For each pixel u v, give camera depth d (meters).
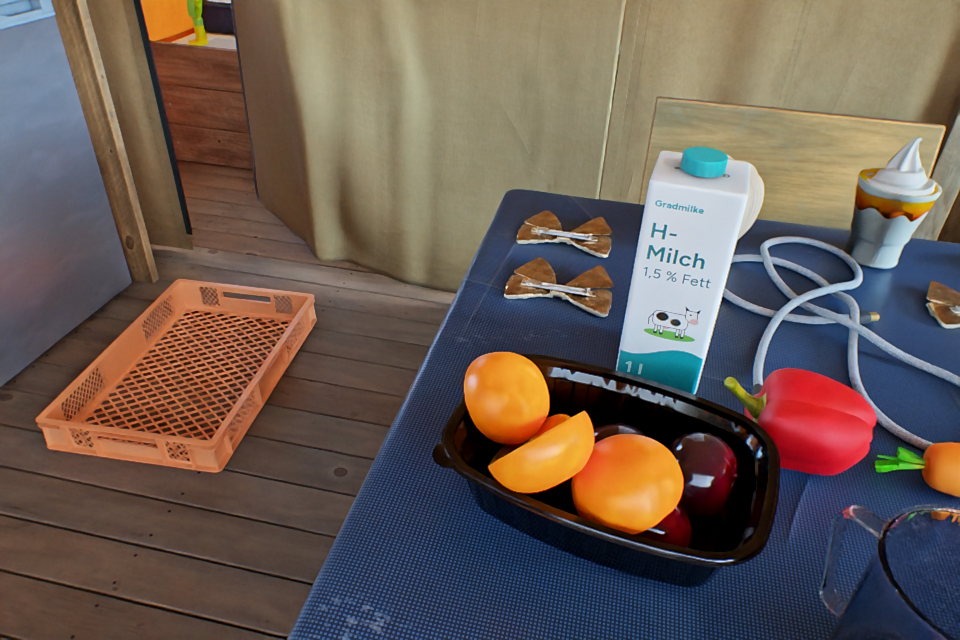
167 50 2.710
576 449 0.425
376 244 2.076
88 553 1.373
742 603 0.456
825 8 1.567
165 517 1.449
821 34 1.595
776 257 0.842
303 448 1.624
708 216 0.534
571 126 1.835
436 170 1.964
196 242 2.401
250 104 2.080
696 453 0.479
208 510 1.478
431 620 0.436
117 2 1.919
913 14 1.533
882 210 0.780
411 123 1.889
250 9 1.861
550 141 1.872
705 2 1.616
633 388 0.545
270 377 1.776
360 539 0.481
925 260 0.847
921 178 0.768
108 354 1.741
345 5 1.759
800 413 0.515
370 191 1.977
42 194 1.747
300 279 2.229
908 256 0.853
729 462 0.480
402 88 1.841
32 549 1.376
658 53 1.686
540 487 0.432
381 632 0.427
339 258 2.151
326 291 2.178
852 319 0.708
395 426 0.576
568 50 1.737
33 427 1.649
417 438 0.564
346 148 1.912
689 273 0.564
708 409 0.522
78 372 1.817
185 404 1.732
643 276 0.578
